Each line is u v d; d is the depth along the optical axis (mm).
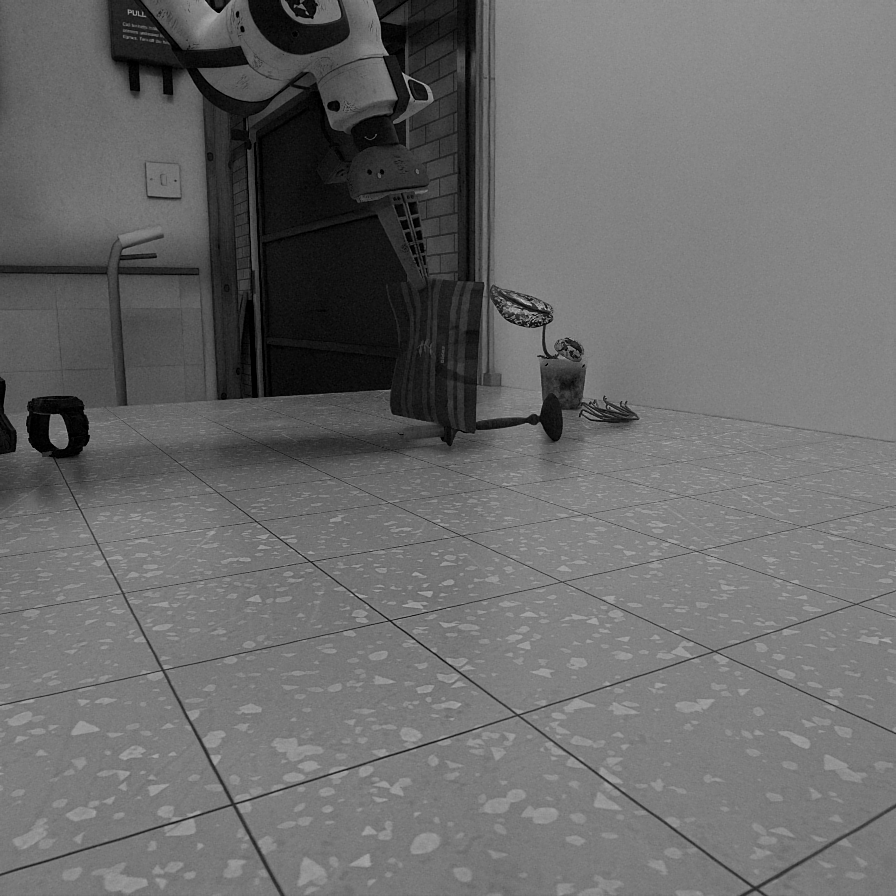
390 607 431
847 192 977
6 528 588
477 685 340
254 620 413
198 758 284
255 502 668
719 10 1112
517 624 407
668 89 1209
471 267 2768
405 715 315
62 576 481
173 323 2089
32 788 265
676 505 652
